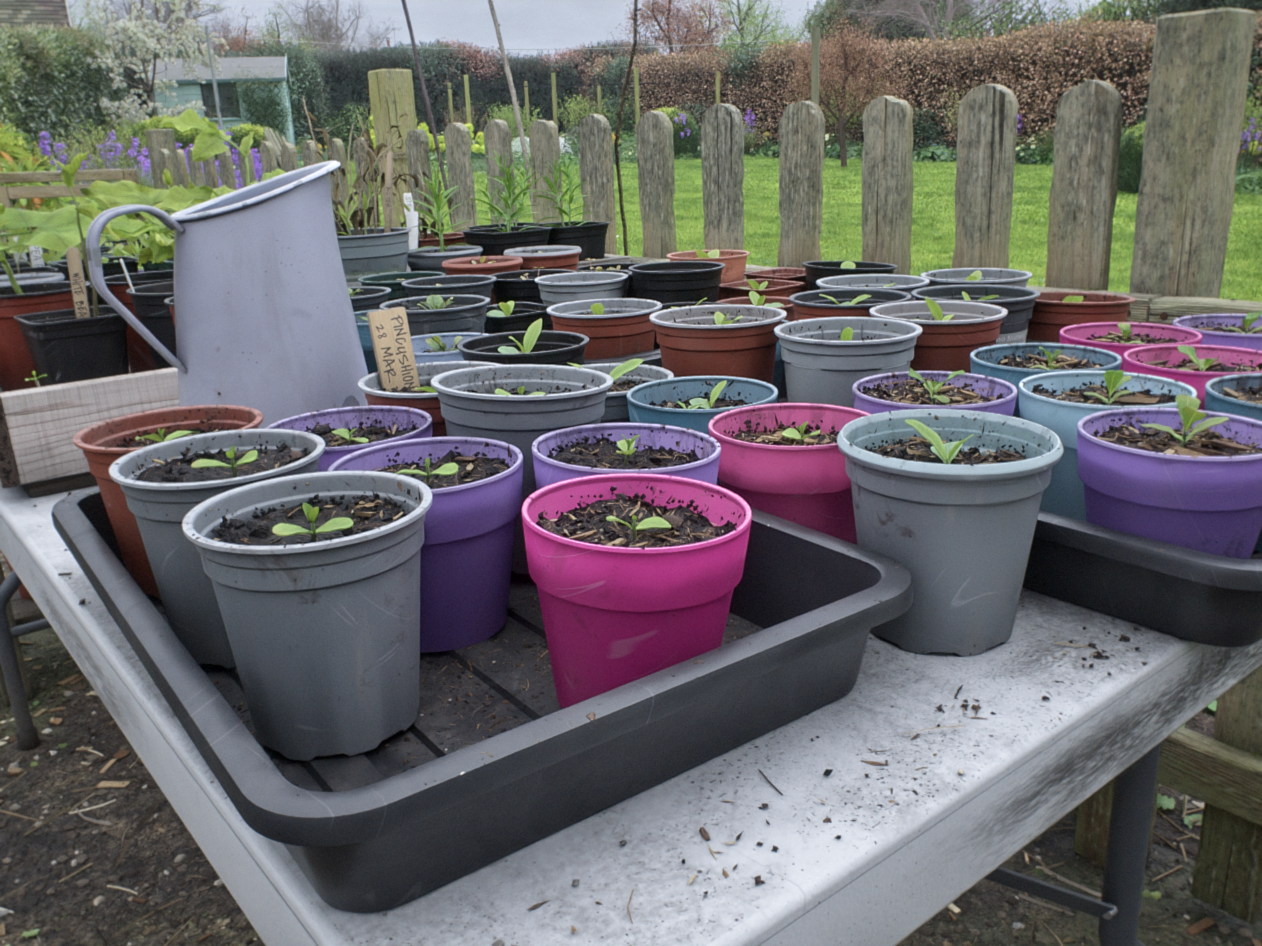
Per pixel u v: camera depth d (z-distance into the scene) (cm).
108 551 45.2
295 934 31.2
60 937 134.9
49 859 150.7
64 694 198.0
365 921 29.5
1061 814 39.6
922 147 2001.0
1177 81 112.3
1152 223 117.5
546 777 31.6
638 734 33.5
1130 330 66.9
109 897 142.2
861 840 32.1
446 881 30.7
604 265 127.6
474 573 43.6
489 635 45.5
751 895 29.9
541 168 199.9
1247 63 112.6
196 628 43.1
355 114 2527.9
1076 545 44.7
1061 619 46.1
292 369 61.5
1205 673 46.0
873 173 143.7
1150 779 68.2
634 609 34.7
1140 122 1610.4
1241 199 1192.3
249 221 59.8
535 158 200.6
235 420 54.9
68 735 183.6
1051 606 47.4
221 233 59.5
